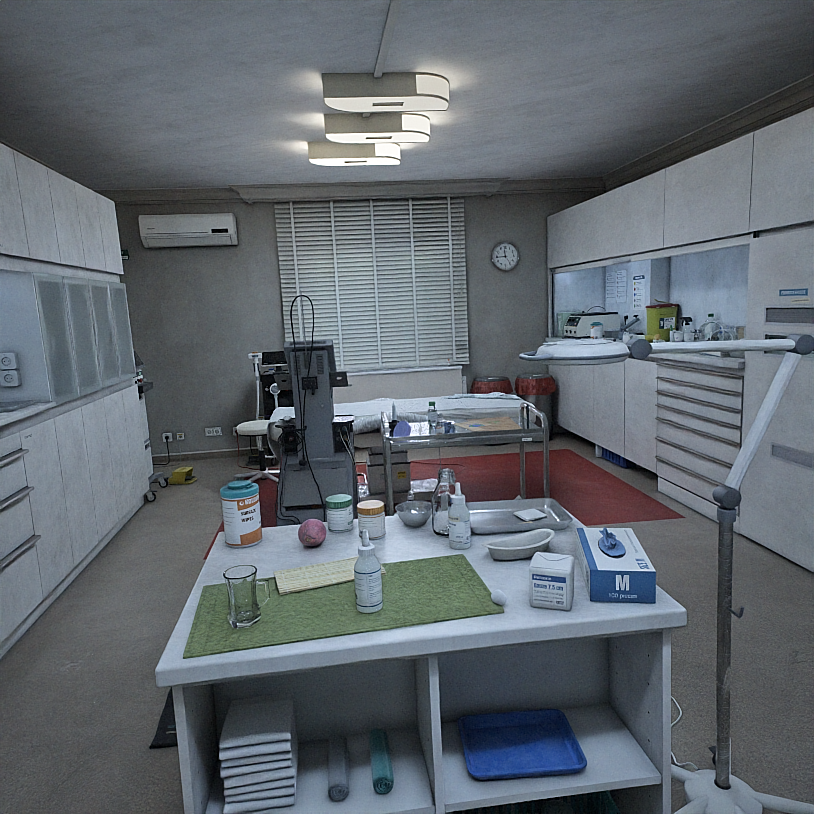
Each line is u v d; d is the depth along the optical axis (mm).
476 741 1443
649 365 4537
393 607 1296
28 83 3137
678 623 1247
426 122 3938
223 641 1200
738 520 3690
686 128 4620
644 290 5370
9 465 2819
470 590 1354
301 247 6013
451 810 1279
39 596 3018
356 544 1658
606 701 1561
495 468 5377
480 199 6230
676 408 4229
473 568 1464
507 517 1801
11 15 2452
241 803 1280
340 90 3158
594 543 1412
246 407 6253
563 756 1386
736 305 4472
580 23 2739
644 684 1369
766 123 4125
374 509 1668
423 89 3205
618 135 4692
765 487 3444
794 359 1522
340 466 3375
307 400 3349
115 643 2827
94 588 3411
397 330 6240
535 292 6439
